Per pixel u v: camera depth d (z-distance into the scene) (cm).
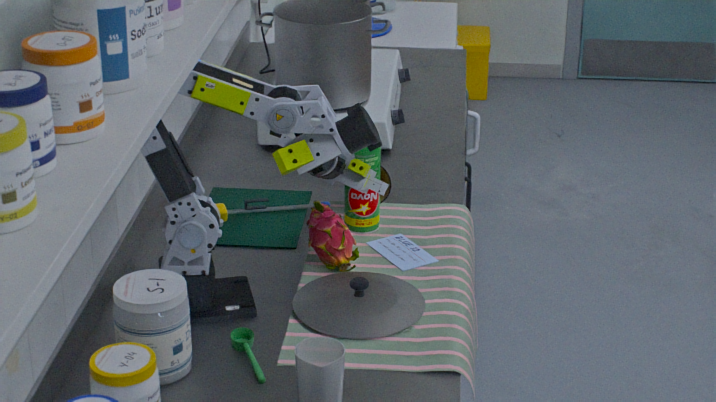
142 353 167.0
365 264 215.7
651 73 577.6
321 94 191.7
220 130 273.4
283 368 185.1
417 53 325.3
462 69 313.7
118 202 209.2
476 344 214.2
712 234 431.3
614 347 362.0
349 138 188.5
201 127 272.1
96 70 138.8
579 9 566.5
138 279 180.9
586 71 579.7
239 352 189.1
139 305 174.8
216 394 178.6
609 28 570.3
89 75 137.7
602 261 411.8
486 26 567.8
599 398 337.6
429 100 292.5
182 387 180.1
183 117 256.9
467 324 198.5
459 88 300.5
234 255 218.5
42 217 121.8
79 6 149.0
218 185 246.2
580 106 547.7
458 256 218.0
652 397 338.3
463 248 221.5
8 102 126.0
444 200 240.8
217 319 197.2
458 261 216.3
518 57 579.5
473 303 210.1
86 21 149.7
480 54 544.4
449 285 207.9
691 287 395.9
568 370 350.3
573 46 574.0
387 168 254.9
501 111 540.9
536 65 579.8
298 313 198.2
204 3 192.9
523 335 367.6
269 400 177.3
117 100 152.5
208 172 252.1
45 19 170.9
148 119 146.7
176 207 190.5
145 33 156.7
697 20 565.6
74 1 148.9
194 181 195.8
